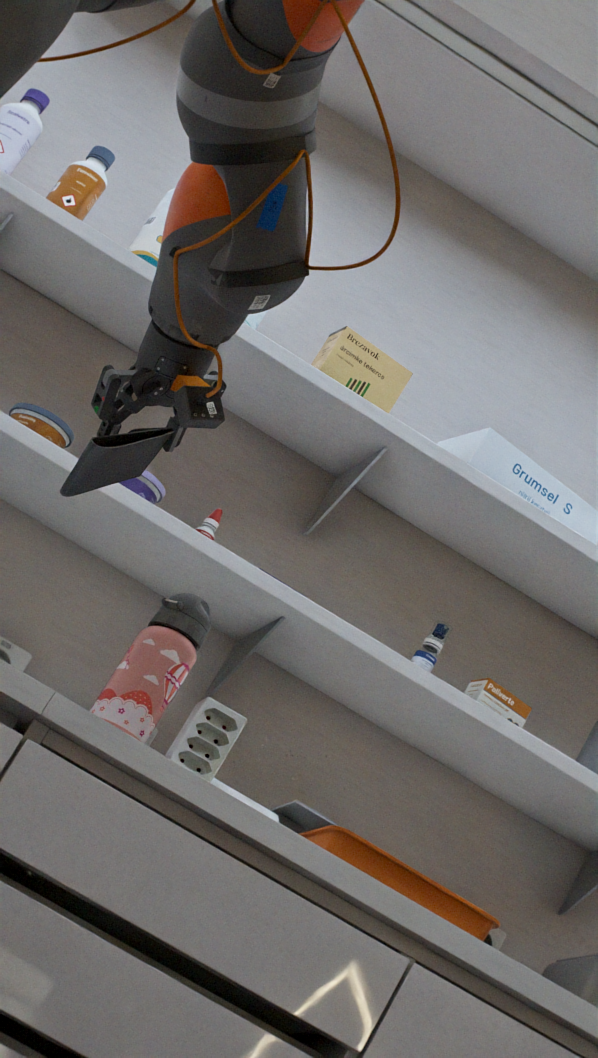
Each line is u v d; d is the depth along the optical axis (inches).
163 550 116.92
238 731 97.06
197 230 96.42
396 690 119.18
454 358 132.08
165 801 95.20
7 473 117.28
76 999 91.08
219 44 90.51
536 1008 98.24
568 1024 98.22
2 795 92.19
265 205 94.05
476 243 134.57
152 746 119.99
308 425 123.71
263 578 115.80
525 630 129.15
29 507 119.81
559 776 119.47
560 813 123.79
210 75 91.18
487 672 127.68
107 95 128.84
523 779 121.96
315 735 123.25
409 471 123.14
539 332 134.47
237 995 97.32
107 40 129.74
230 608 119.54
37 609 119.78
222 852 94.72
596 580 124.39
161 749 120.12
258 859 95.92
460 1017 96.39
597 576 123.94
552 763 118.64
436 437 130.36
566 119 124.77
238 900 94.42
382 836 123.07
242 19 89.45
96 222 126.60
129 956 92.26
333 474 127.32
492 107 126.86
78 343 124.39
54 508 118.47
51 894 96.44
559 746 128.02
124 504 114.29
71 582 120.79
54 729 94.31
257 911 94.57
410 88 128.63
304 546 125.86
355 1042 94.55
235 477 125.52
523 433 132.36
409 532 128.25
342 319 130.26
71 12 74.91
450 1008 96.34
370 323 130.80
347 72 129.90
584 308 135.96
